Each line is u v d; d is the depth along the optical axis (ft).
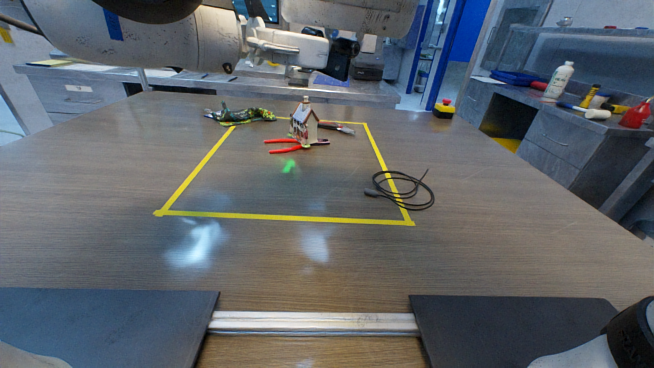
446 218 1.730
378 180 2.084
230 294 1.128
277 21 5.518
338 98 4.516
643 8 5.127
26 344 0.828
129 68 4.509
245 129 2.768
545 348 0.961
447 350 0.925
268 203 1.702
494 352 0.933
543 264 1.445
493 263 1.419
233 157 2.205
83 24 0.742
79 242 1.297
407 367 0.943
